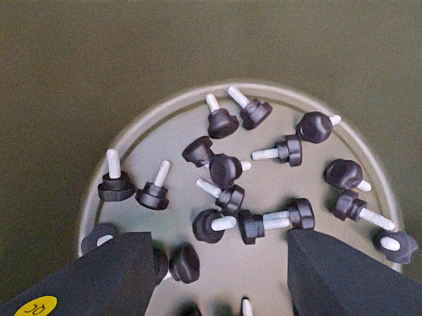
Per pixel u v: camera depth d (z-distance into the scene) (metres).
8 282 0.094
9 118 0.074
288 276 0.089
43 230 0.111
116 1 0.070
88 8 0.067
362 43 0.100
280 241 0.141
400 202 0.146
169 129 0.141
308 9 0.091
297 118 0.145
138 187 0.138
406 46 0.093
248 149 0.143
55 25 0.065
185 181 0.140
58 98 0.086
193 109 0.142
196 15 0.089
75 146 0.112
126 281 0.066
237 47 0.114
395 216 0.149
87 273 0.066
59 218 0.121
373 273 0.062
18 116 0.077
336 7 0.088
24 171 0.091
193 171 0.140
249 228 0.121
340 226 0.144
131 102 0.124
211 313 0.137
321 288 0.061
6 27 0.057
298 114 0.146
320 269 0.064
